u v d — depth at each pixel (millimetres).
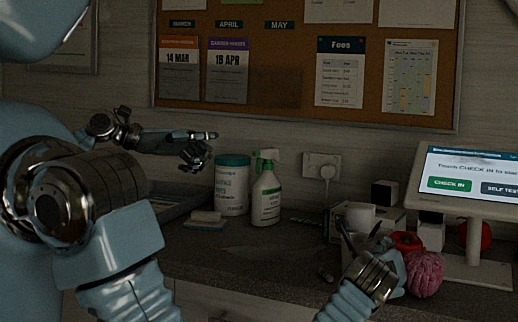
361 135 1453
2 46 566
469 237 1120
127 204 526
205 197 1545
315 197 1510
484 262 1141
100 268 483
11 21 550
